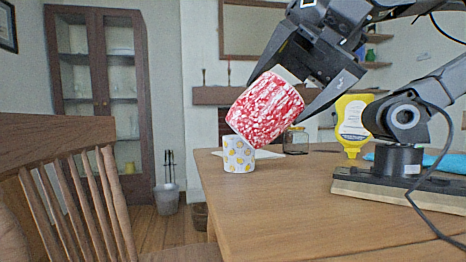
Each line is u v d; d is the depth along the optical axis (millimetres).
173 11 2256
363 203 295
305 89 2045
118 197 591
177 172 2474
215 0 1930
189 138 2037
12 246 239
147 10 2206
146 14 2209
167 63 2308
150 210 1968
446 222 237
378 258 181
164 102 2352
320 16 325
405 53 2420
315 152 726
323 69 301
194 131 2039
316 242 206
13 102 1395
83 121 476
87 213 446
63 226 355
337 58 277
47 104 1752
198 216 1548
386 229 226
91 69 1822
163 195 1798
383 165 341
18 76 1447
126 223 599
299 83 2063
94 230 453
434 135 2176
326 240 209
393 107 307
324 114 2750
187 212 1912
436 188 298
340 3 227
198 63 1969
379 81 2755
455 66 299
